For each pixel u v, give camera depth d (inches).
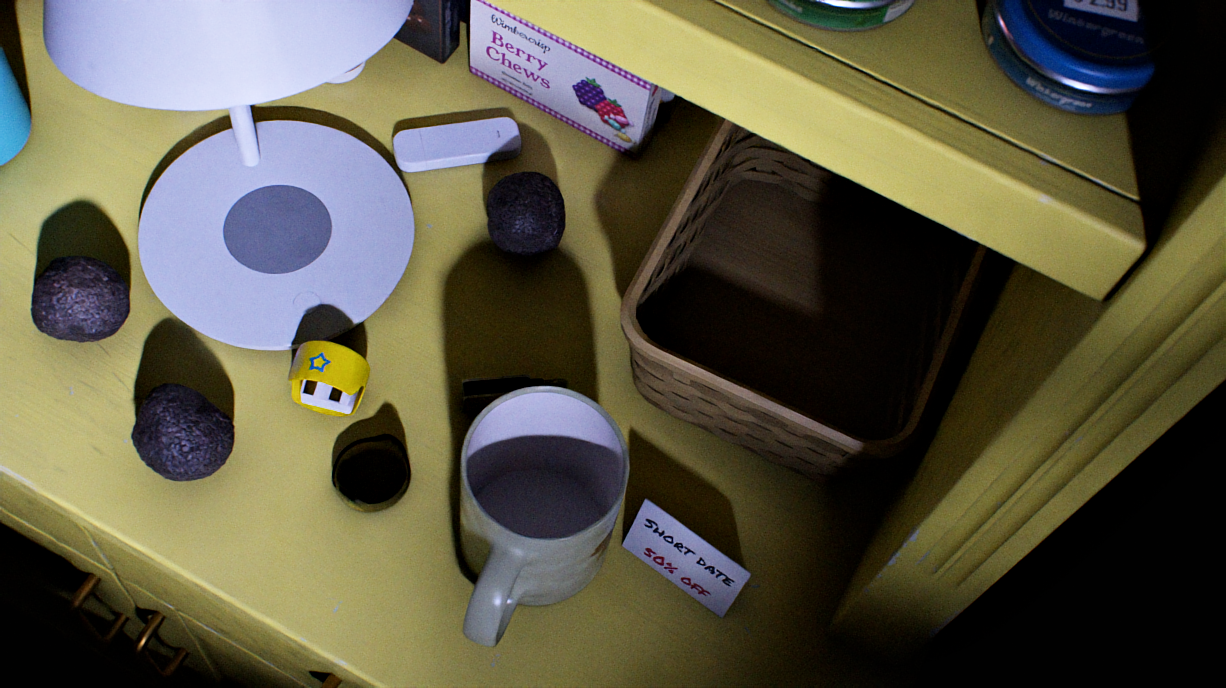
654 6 19.59
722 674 33.62
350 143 38.98
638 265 38.85
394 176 38.60
